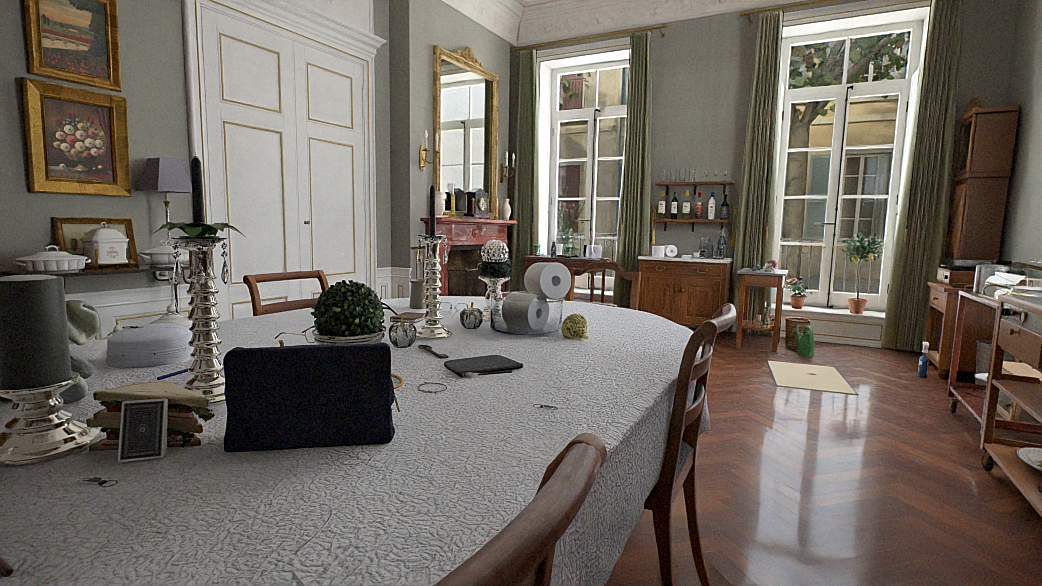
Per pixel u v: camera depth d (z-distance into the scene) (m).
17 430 0.786
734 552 1.824
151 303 3.391
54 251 2.728
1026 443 2.422
